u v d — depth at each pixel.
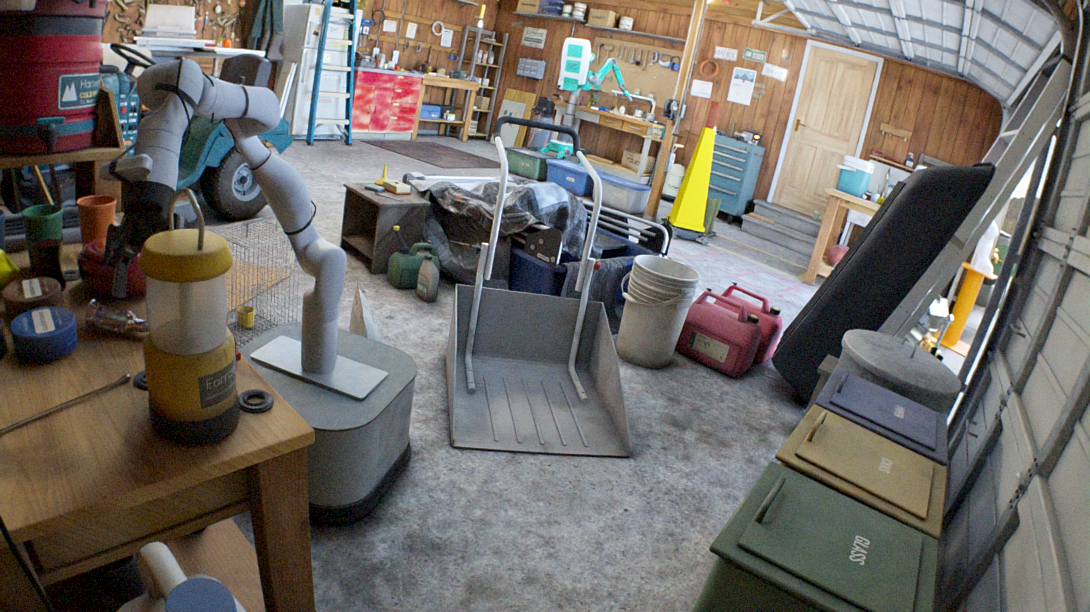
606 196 5.939
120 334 0.647
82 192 1.211
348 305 2.524
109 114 1.026
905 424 1.253
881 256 2.141
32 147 0.856
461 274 2.913
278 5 5.549
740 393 2.504
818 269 4.700
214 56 3.685
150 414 0.504
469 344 2.249
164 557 0.355
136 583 0.614
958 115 5.146
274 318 2.198
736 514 0.857
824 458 1.046
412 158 6.406
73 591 0.609
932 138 5.386
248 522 1.247
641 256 2.620
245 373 0.651
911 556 0.784
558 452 1.828
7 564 0.336
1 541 0.322
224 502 0.577
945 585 1.307
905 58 4.531
